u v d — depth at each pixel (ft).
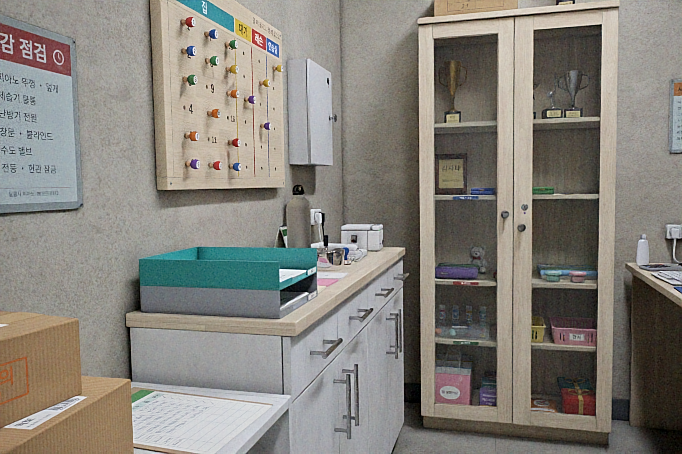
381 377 6.800
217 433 3.164
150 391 3.836
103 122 3.940
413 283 9.734
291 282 4.115
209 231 5.382
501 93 7.993
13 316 2.465
